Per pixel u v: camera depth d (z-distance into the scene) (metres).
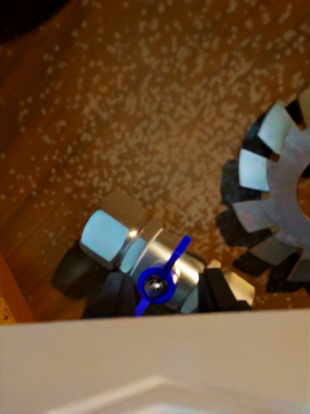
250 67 0.170
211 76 0.173
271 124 0.167
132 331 0.051
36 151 0.194
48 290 0.220
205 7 0.164
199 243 0.200
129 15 0.169
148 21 0.168
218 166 0.186
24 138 0.192
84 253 0.210
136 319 0.055
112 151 0.189
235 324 0.052
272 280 0.202
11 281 0.214
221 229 0.196
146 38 0.171
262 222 0.181
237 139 0.180
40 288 0.220
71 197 0.200
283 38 0.164
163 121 0.182
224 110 0.177
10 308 0.207
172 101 0.178
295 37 0.164
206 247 0.200
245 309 0.113
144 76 0.176
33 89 0.184
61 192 0.200
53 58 0.178
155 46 0.171
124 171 0.192
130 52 0.173
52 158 0.194
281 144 0.167
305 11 0.160
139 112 0.182
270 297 0.205
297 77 0.169
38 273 0.217
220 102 0.176
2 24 0.176
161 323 0.053
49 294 0.221
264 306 0.208
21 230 0.210
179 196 0.192
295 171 0.170
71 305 0.222
